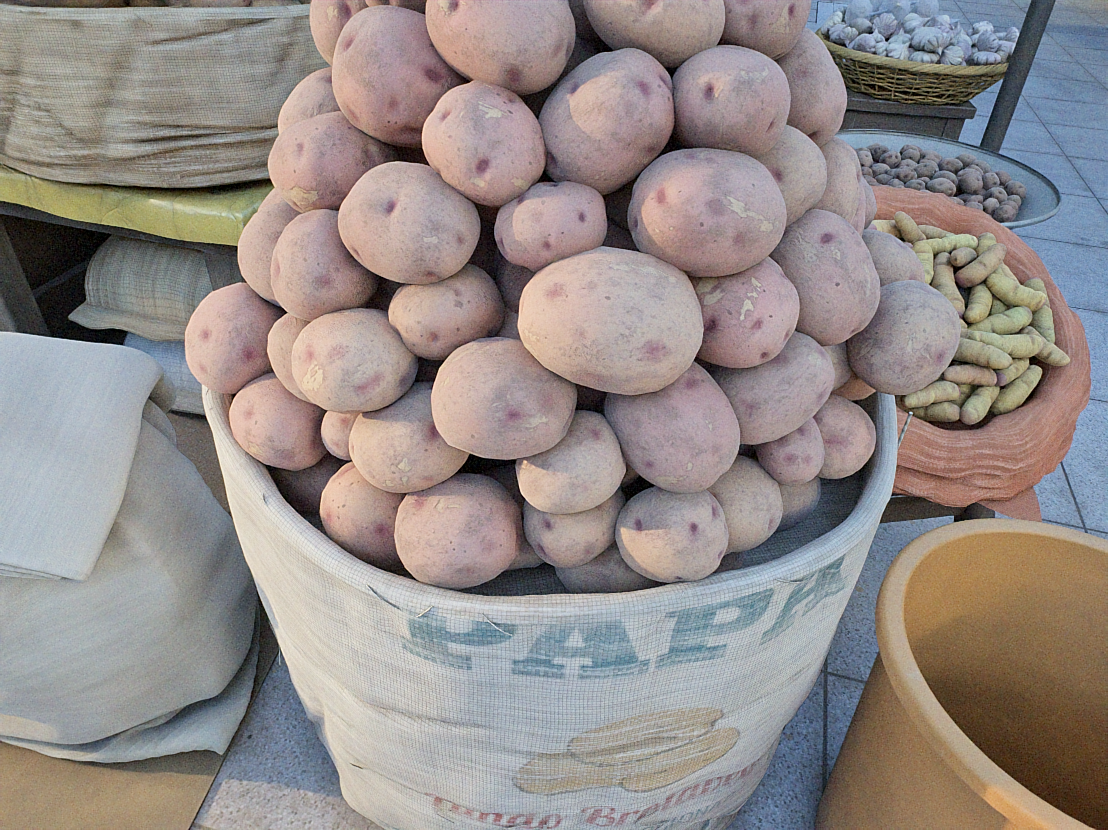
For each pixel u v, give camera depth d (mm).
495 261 487
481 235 490
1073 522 1234
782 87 409
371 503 500
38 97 819
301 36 856
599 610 454
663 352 400
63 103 820
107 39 786
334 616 519
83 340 1462
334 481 516
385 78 419
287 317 515
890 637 597
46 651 741
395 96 425
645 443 438
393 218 416
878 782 653
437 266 422
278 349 509
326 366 438
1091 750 752
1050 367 913
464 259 430
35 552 673
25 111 841
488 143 401
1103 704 732
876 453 597
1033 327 928
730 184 398
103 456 747
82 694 770
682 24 398
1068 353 917
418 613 469
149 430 875
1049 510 1254
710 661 506
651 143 409
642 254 417
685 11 395
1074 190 2416
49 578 688
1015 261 1000
